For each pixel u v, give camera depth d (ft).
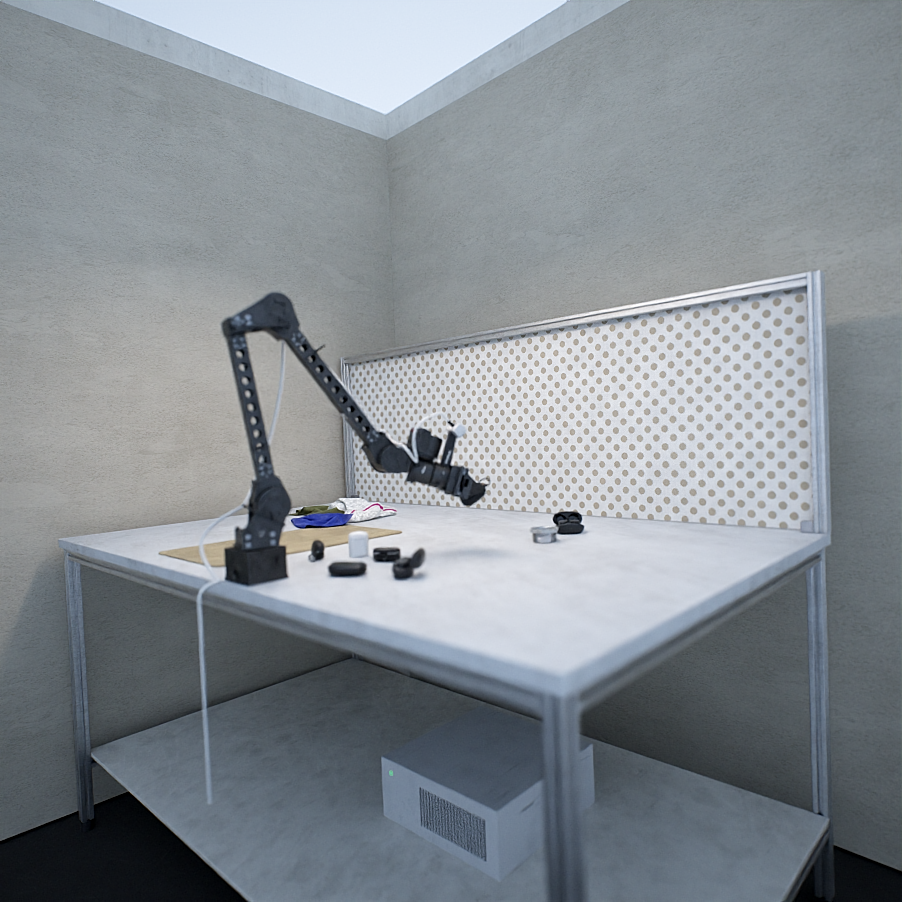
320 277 9.226
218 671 8.135
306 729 7.097
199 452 7.997
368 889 4.549
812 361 5.114
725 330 5.659
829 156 5.714
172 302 7.788
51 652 6.877
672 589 3.603
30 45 6.801
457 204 9.040
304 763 6.354
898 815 5.577
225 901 5.614
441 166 9.233
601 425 6.544
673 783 5.729
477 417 7.681
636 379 6.258
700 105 6.517
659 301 5.959
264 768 6.290
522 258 8.254
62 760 6.938
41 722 6.807
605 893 4.414
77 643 6.694
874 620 5.636
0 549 6.575
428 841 5.057
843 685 5.836
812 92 5.786
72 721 7.007
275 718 7.410
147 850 6.366
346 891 4.538
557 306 7.898
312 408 9.114
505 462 7.421
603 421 6.527
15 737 6.647
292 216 8.925
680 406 5.970
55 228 6.943
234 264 8.336
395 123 9.911
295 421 8.925
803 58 5.825
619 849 4.866
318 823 5.354
